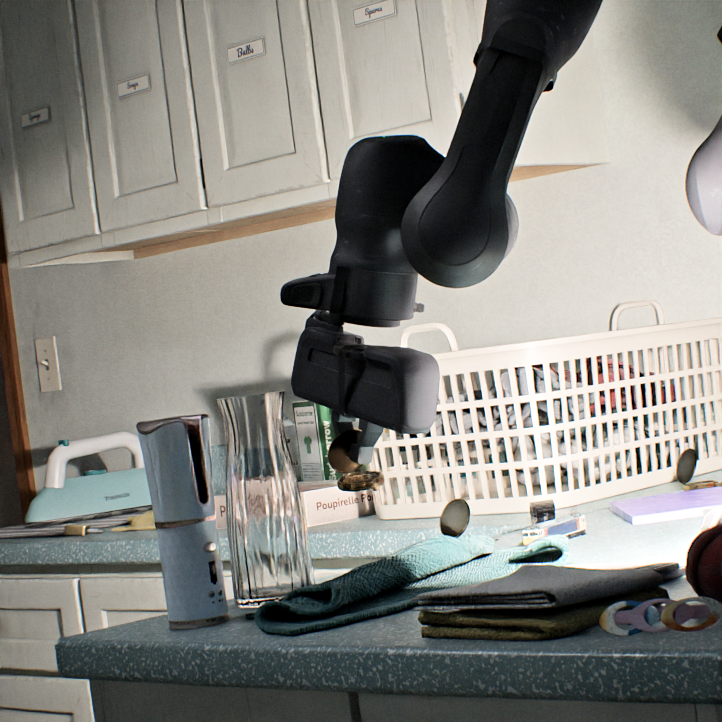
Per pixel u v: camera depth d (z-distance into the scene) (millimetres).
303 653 1555
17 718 3205
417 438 2604
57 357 4031
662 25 2903
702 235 2890
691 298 2915
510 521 2416
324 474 3138
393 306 1868
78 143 3405
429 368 1846
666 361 2671
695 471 2717
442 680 1451
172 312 3760
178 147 3217
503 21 1767
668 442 2765
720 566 1450
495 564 1924
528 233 3125
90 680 1794
